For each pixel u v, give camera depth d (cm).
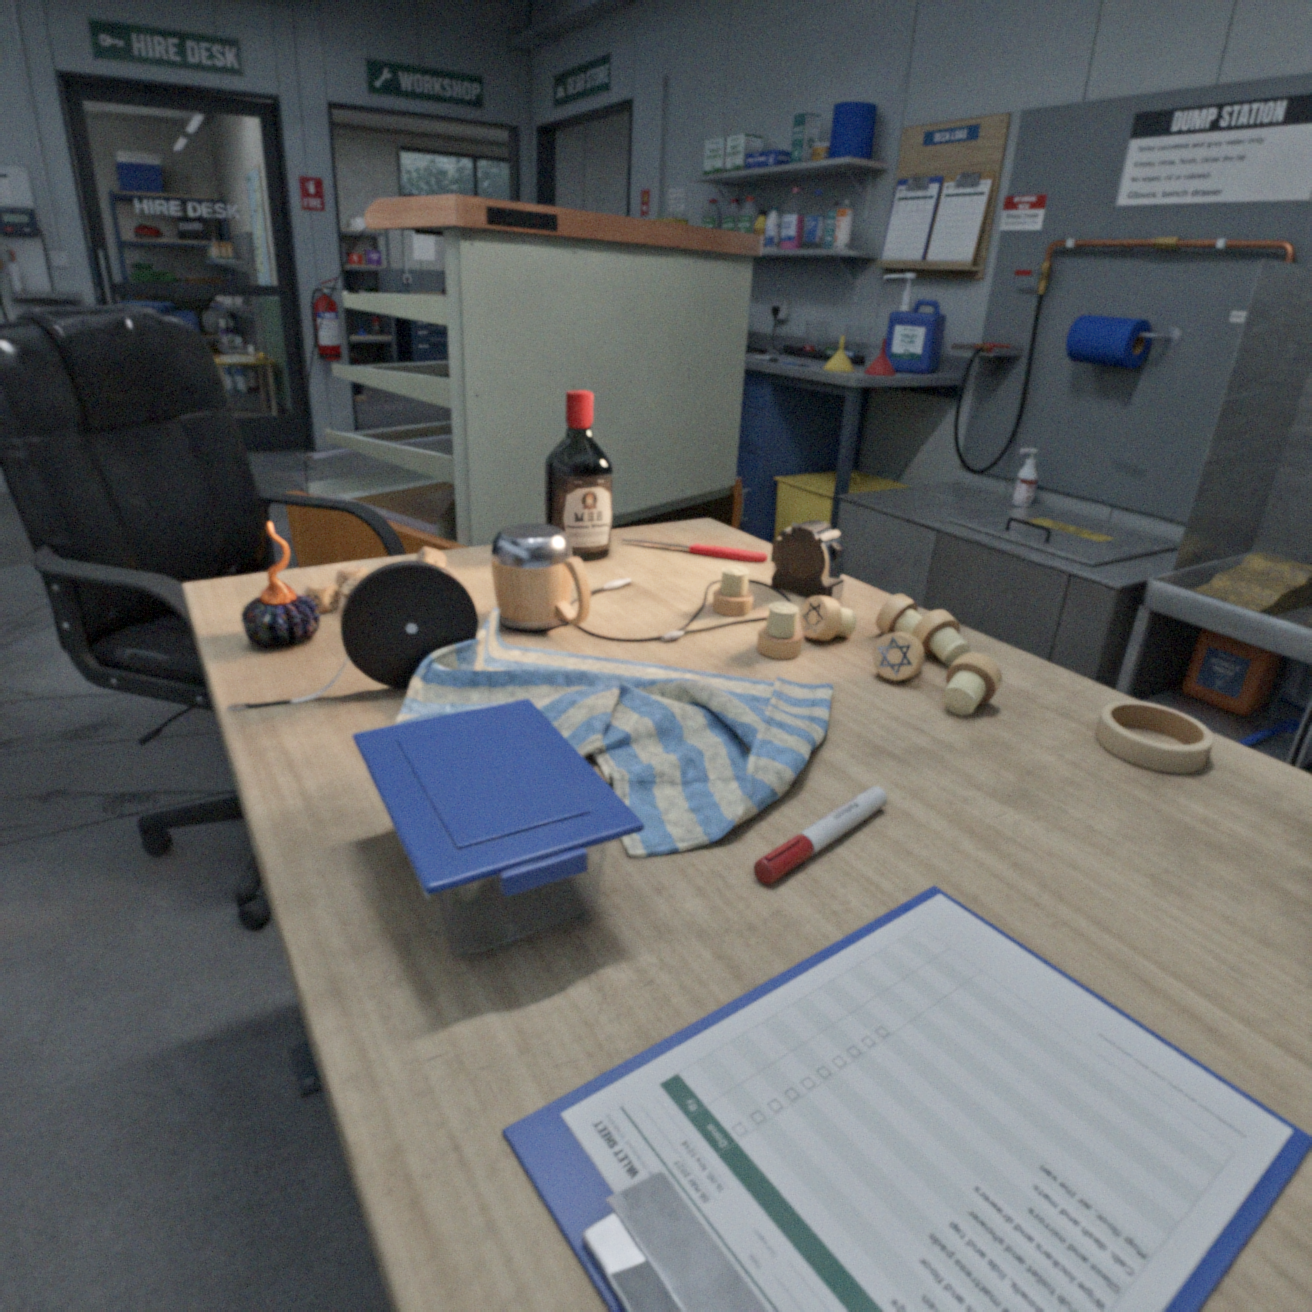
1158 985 48.2
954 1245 33.9
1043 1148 38.0
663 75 441.3
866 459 369.5
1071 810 64.9
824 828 58.6
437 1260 32.9
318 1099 126.3
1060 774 69.8
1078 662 231.0
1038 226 280.8
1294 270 200.3
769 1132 38.4
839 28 337.6
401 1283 32.1
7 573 331.4
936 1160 37.4
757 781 62.0
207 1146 118.2
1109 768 71.0
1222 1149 38.2
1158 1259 33.5
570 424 111.1
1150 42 241.6
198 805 177.4
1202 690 233.2
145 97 466.3
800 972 47.8
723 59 399.7
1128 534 260.7
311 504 184.8
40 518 140.6
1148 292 254.9
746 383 343.5
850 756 71.1
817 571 105.0
